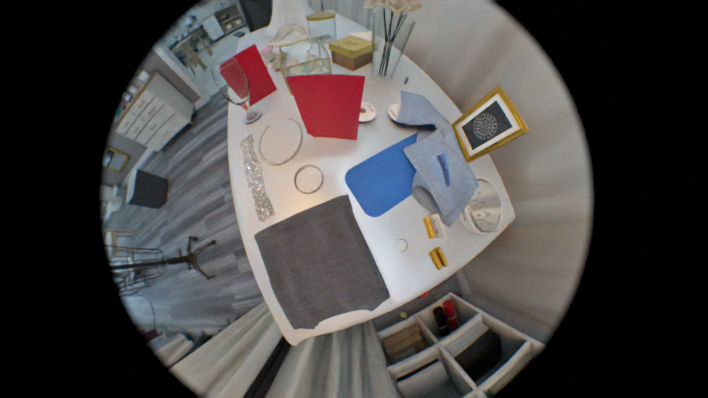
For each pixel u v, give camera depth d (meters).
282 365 0.235
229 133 0.342
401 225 0.292
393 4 0.138
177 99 0.940
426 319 0.836
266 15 0.628
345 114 0.249
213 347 0.259
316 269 0.267
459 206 0.272
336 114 0.251
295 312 0.241
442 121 0.290
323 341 0.429
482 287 0.700
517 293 0.405
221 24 1.835
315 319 0.240
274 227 0.275
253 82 0.304
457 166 0.298
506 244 0.495
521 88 0.185
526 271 0.402
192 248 0.983
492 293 0.616
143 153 1.136
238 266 0.966
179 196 1.094
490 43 0.186
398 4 0.135
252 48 0.219
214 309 0.867
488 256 0.587
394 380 0.458
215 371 0.144
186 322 0.793
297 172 0.308
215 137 1.228
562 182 0.167
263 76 0.308
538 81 0.129
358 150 0.326
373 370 0.324
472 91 0.391
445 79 0.411
